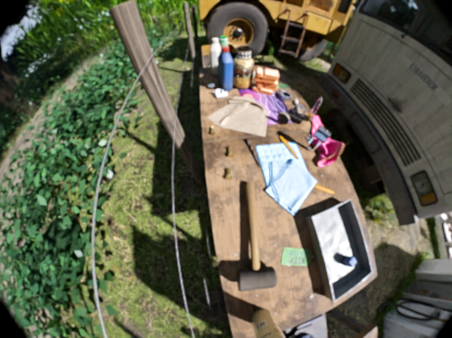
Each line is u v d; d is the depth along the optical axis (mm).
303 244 365
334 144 477
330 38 1885
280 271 331
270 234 382
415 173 600
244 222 398
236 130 554
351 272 305
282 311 271
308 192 432
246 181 457
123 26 184
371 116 987
